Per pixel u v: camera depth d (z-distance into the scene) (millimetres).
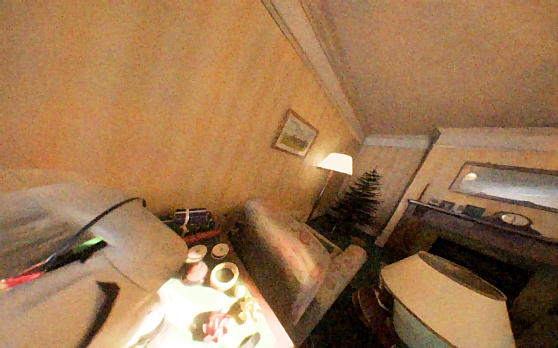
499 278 1364
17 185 113
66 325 72
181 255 129
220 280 435
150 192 630
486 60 867
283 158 1209
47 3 332
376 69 1145
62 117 405
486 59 861
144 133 539
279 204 1479
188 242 530
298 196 1726
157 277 108
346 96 1537
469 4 646
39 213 94
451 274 492
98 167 492
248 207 889
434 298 391
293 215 1395
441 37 805
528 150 1388
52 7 338
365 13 781
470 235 1501
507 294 1275
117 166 524
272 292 654
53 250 99
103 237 106
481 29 724
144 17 434
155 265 108
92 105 433
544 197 1287
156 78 503
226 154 817
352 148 2480
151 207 657
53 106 389
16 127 365
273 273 648
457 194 1649
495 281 1384
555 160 1293
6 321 66
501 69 898
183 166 682
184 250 136
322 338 751
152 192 636
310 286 479
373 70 1163
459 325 348
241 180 977
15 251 85
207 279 428
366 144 2773
